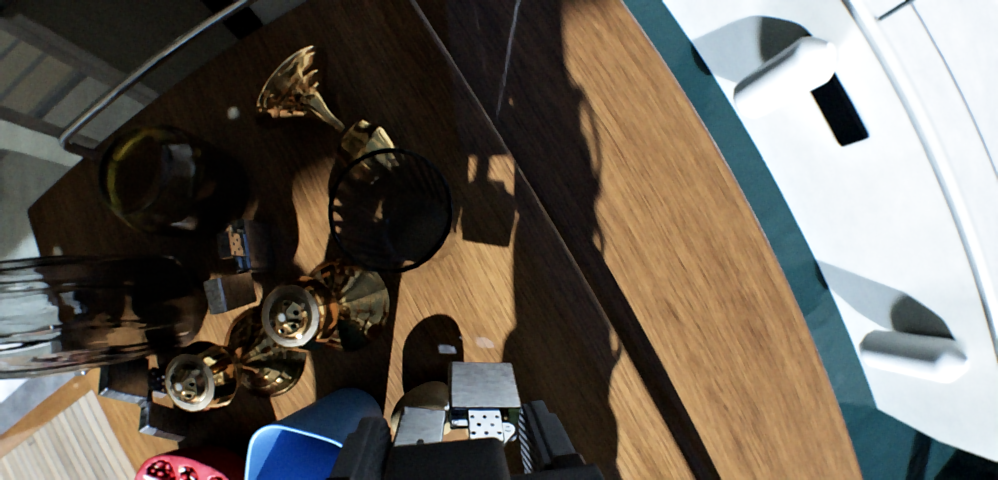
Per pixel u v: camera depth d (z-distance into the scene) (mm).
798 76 1398
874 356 1701
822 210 1917
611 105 358
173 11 493
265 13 413
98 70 485
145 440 262
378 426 148
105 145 273
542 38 358
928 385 1612
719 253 356
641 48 363
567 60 358
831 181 1737
